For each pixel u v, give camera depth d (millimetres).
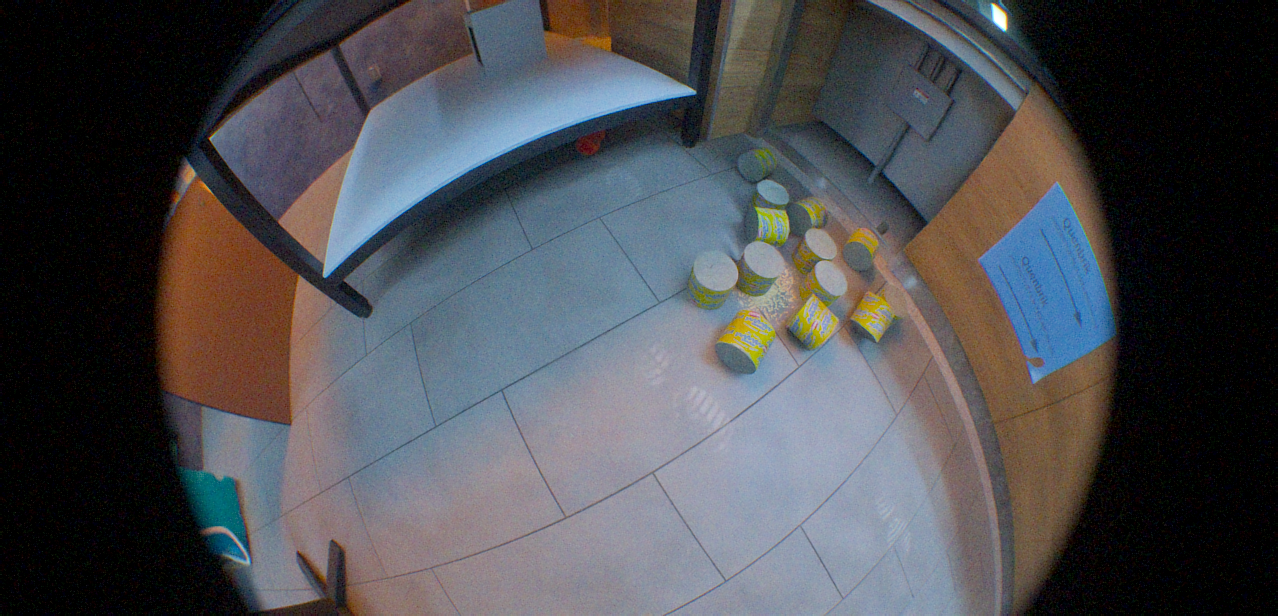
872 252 662
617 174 864
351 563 371
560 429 580
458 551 454
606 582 452
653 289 704
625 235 766
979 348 464
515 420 583
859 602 375
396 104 869
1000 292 354
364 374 603
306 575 260
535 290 702
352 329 656
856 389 607
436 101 785
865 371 624
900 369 623
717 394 611
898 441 546
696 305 684
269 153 600
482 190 853
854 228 815
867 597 377
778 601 415
